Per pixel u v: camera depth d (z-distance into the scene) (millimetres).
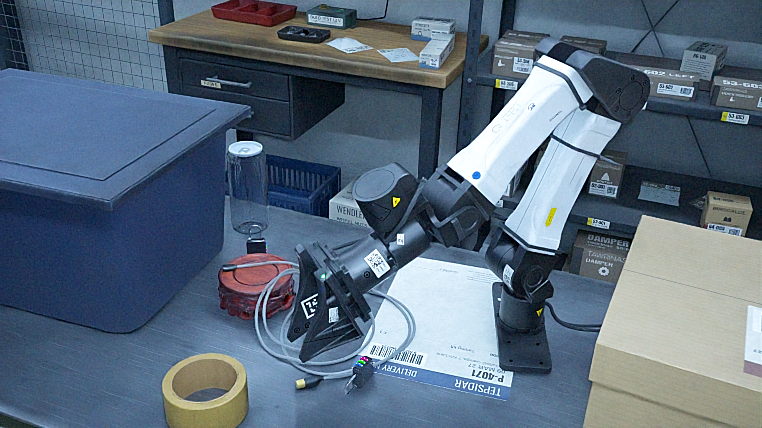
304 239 1266
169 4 2685
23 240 980
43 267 996
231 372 910
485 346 1023
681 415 721
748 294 805
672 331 742
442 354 1005
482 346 1022
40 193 891
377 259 852
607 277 2252
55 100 1137
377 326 1055
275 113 2408
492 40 2507
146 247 995
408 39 2417
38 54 3089
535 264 967
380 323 1061
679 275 834
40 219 947
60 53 3275
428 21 2395
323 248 850
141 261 992
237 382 876
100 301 993
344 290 865
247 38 2373
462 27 2527
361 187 836
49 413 890
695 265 854
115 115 1090
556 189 935
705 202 2118
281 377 956
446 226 855
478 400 928
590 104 898
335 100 2676
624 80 872
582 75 845
